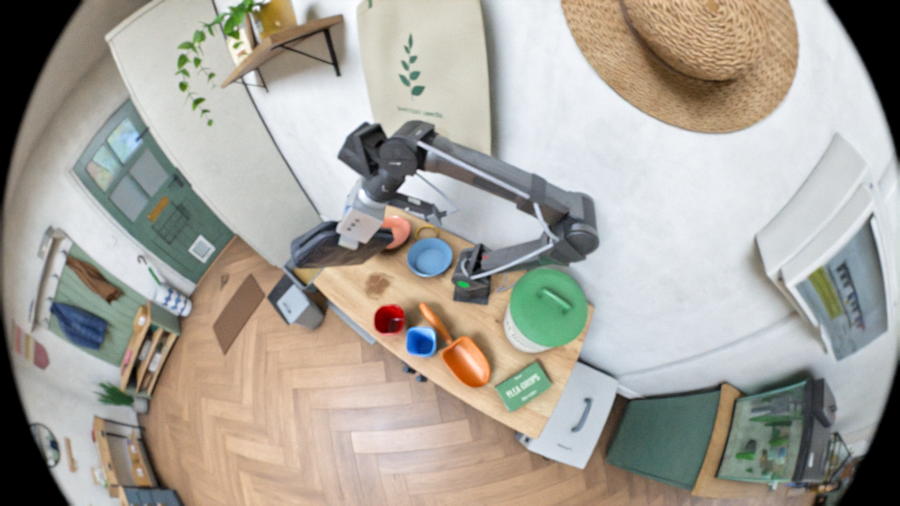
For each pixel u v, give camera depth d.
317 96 0.562
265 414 0.991
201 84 0.464
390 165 0.285
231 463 0.716
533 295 0.448
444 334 0.532
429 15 0.210
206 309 1.405
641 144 0.246
